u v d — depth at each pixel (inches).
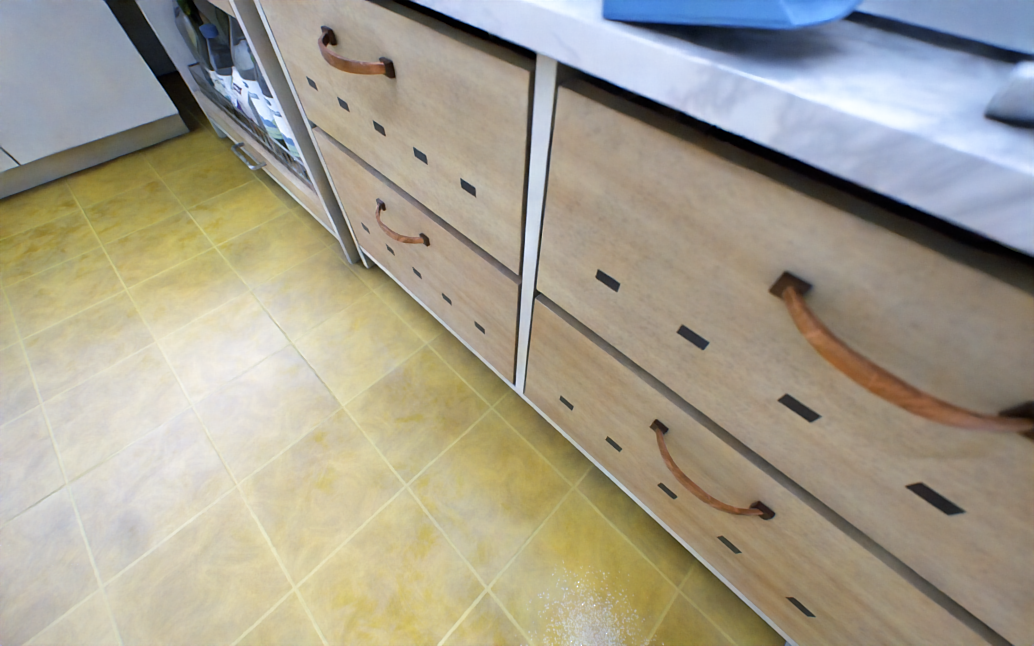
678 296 11.43
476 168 14.97
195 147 48.42
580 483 25.89
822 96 6.24
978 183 5.50
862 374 7.49
